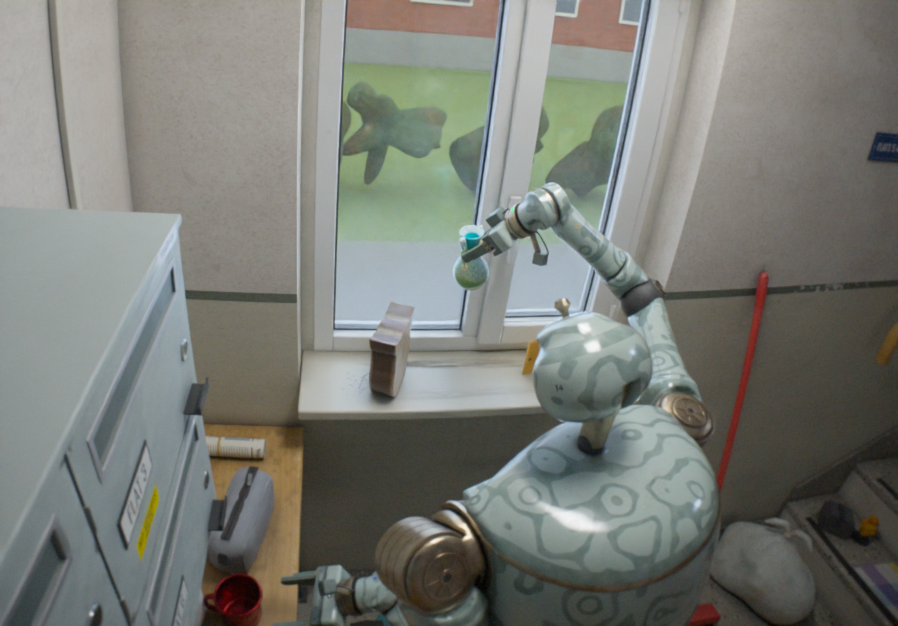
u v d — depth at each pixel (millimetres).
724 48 1160
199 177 1136
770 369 1567
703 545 588
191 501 636
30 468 285
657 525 579
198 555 649
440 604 574
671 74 1295
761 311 1403
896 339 1500
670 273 1365
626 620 544
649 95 1286
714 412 1605
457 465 1543
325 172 1296
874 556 1674
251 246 1208
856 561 1655
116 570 382
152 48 1027
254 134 1116
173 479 564
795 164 1289
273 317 1282
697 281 1387
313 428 1428
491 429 1499
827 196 1341
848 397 1697
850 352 1602
